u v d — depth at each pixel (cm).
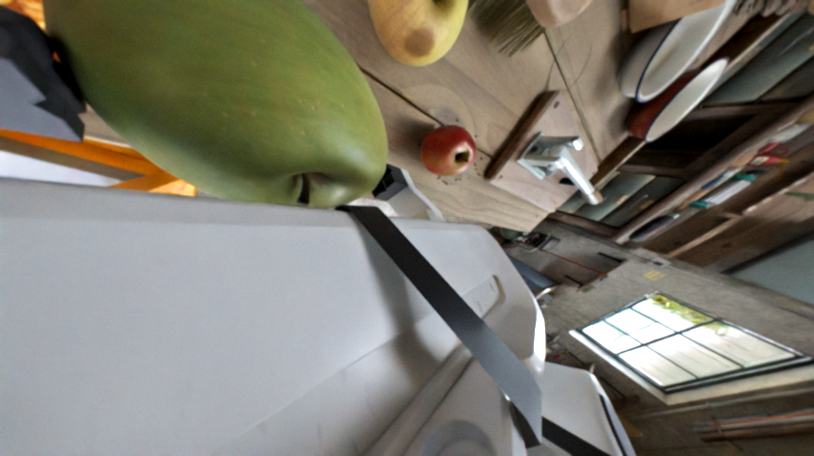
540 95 22.0
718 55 30.7
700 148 119.1
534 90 21.2
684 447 120.4
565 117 24.1
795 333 96.8
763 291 104.0
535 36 15.8
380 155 5.7
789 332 97.9
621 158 39.1
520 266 192.1
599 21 18.7
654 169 102.0
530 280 161.5
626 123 33.7
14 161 35.7
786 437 96.7
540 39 17.5
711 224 117.3
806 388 93.2
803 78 72.4
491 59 17.0
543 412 6.0
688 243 118.5
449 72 16.3
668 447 125.3
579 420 5.5
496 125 22.4
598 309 158.2
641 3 17.7
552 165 23.7
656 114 28.7
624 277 147.4
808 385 93.5
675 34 22.7
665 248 131.0
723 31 27.7
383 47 12.6
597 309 158.8
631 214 106.6
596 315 159.0
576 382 6.9
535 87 21.0
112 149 45.5
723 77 86.3
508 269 9.4
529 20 15.4
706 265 117.6
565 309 176.9
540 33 15.5
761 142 77.0
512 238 171.4
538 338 5.7
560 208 135.2
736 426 102.6
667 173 98.3
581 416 5.6
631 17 19.0
